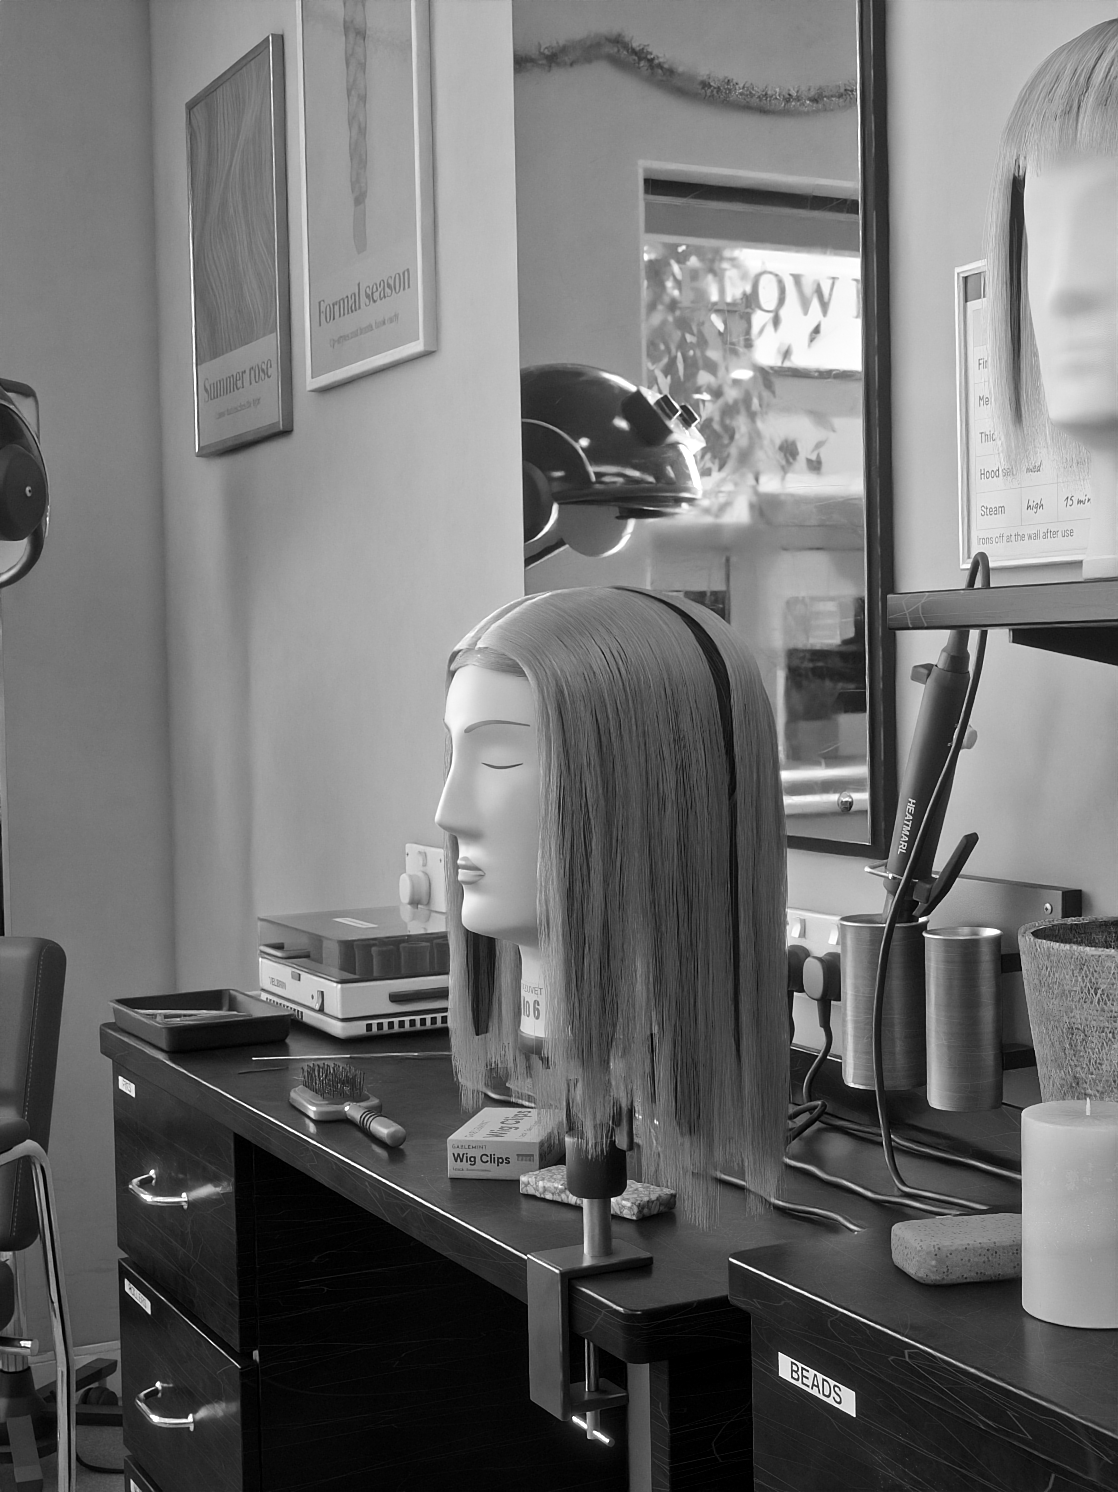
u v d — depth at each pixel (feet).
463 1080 4.561
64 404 11.052
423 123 8.003
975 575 4.898
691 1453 4.170
